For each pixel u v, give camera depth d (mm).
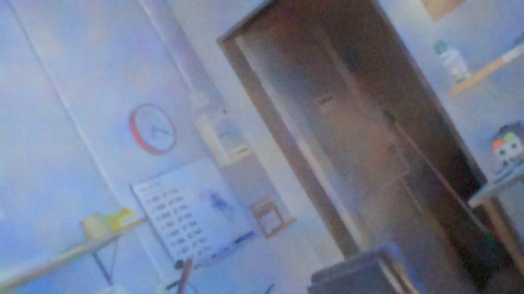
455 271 4744
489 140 3352
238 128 4164
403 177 4830
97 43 3832
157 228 3505
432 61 3669
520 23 3408
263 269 3901
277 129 4237
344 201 4280
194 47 4370
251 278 3808
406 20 3692
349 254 4154
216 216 3827
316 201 4172
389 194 4628
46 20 3653
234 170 4115
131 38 4035
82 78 3643
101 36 3878
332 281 1863
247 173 4180
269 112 4261
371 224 4354
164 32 4257
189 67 4265
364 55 5852
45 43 3577
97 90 3677
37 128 3306
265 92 4327
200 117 4034
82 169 3379
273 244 4049
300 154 4278
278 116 4304
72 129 3448
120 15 4061
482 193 3056
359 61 5744
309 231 4240
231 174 4082
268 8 4149
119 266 3267
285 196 4271
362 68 5724
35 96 3382
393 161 4837
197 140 4020
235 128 4147
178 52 4260
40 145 3274
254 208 4057
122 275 3255
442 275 4619
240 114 4307
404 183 4802
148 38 4134
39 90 3416
